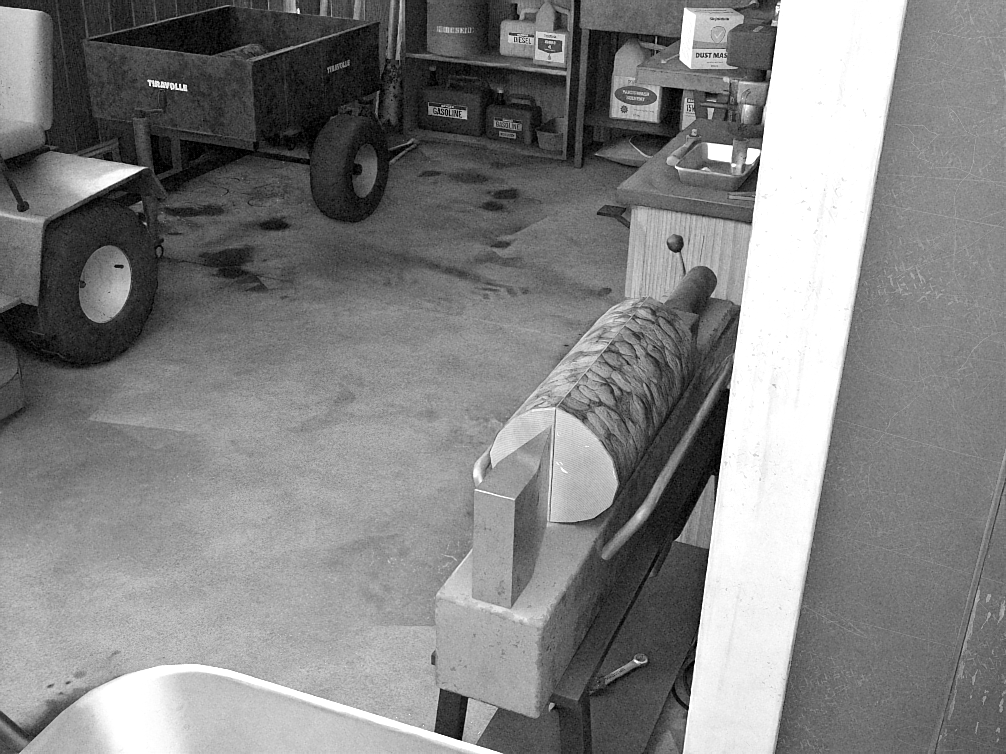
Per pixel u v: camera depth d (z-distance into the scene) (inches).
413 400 125.89
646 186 84.06
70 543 100.69
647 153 203.10
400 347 137.76
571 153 212.09
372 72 182.43
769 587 40.58
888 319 35.71
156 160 182.45
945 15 31.69
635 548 60.62
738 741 43.89
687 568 79.52
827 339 36.09
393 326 143.10
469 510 106.92
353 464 113.66
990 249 33.68
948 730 40.77
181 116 160.27
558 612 48.61
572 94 206.16
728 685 43.01
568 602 49.82
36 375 128.88
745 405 38.12
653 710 67.08
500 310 148.36
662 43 209.69
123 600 93.87
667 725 82.81
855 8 31.93
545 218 180.93
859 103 32.89
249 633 90.62
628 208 186.37
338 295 151.38
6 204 119.72
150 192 133.40
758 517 39.63
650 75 132.68
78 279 123.73
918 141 33.28
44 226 116.53
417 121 224.17
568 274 160.09
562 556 51.07
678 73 131.31
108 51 160.75
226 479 110.61
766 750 43.53
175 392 126.13
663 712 83.98
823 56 32.77
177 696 53.40
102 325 129.11
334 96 173.34
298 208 182.18
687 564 79.93
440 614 48.80
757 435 38.39
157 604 93.53
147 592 94.88
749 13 167.53
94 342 128.05
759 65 101.80
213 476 111.03
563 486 52.36
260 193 188.38
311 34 186.51
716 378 64.23
